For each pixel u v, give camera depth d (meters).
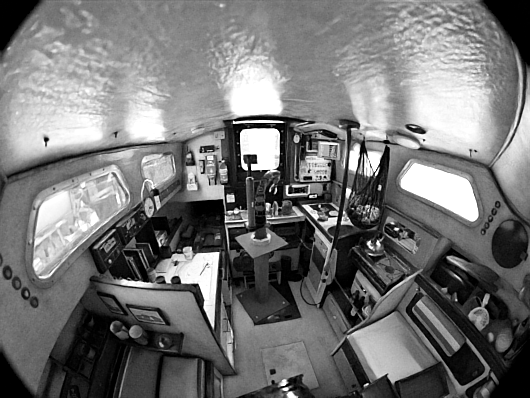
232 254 1.888
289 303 1.660
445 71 0.126
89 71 0.109
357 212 1.200
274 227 2.030
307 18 0.134
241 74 0.348
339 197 1.936
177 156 1.576
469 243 0.452
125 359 0.406
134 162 0.800
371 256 1.104
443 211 0.654
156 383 0.439
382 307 0.806
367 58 0.218
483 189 0.348
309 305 1.622
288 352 1.120
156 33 0.116
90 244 0.452
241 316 1.523
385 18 0.089
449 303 0.452
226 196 1.958
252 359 1.066
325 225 1.566
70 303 0.271
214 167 1.787
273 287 1.901
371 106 0.545
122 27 0.075
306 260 2.142
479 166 0.353
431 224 0.767
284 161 1.948
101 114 0.258
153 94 0.317
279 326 1.400
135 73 0.189
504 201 0.207
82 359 0.231
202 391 0.499
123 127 0.433
